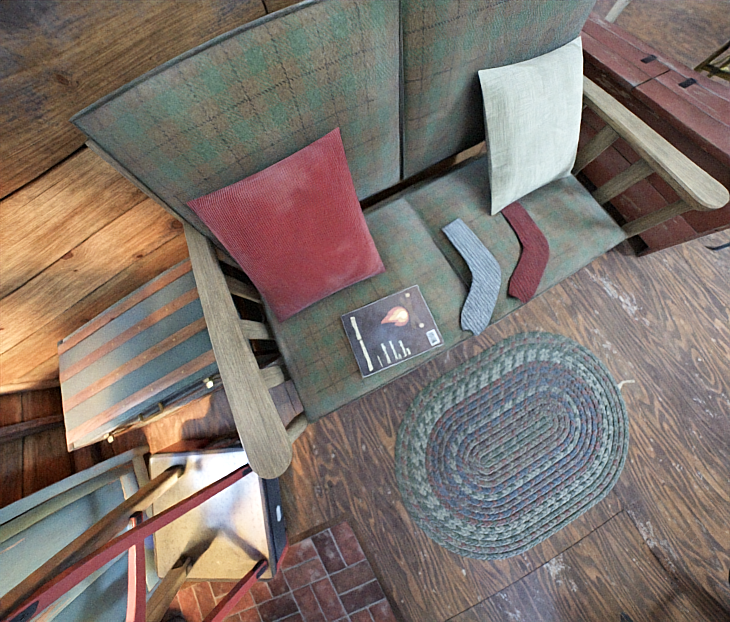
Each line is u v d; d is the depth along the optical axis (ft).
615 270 3.180
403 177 2.195
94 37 0.855
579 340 3.002
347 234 1.614
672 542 2.298
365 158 1.739
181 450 2.627
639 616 2.175
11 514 1.730
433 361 3.136
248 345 1.505
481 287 1.957
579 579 2.307
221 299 1.560
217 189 1.398
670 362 2.784
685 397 2.655
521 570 2.401
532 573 2.379
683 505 2.371
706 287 2.967
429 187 2.295
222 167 1.302
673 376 2.737
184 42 1.026
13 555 1.676
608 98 1.710
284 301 1.794
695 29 4.313
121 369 2.024
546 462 2.675
